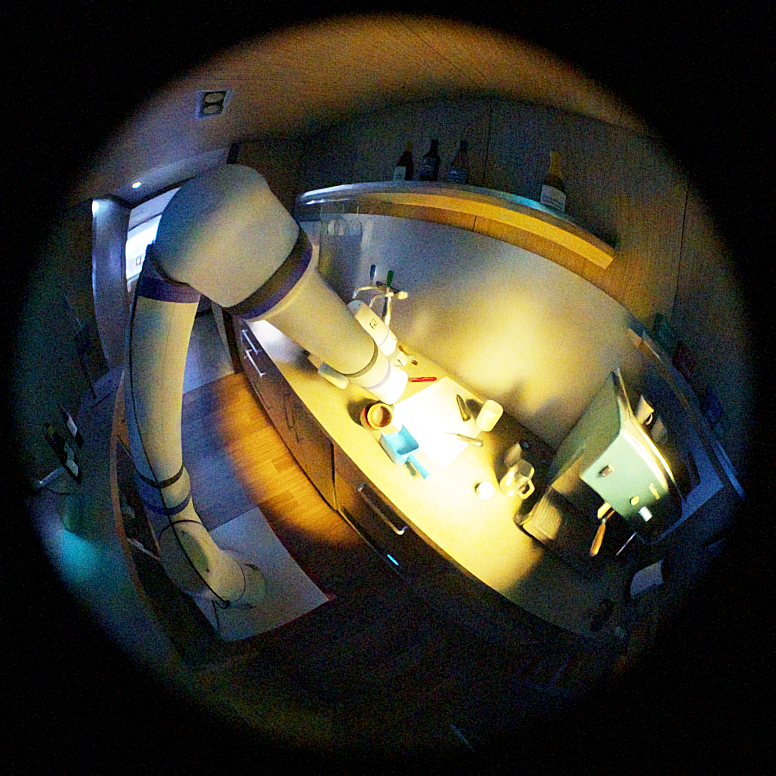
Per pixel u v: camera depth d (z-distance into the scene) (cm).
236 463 150.0
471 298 90.3
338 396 89.9
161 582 32.8
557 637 21.7
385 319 110.6
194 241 11.2
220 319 208.4
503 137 39.8
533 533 49.6
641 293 34.3
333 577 104.4
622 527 34.2
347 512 116.7
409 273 108.5
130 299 384.9
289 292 22.0
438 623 83.6
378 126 71.5
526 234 61.9
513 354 85.3
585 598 26.3
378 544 96.0
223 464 146.1
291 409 95.8
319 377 96.9
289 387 93.2
